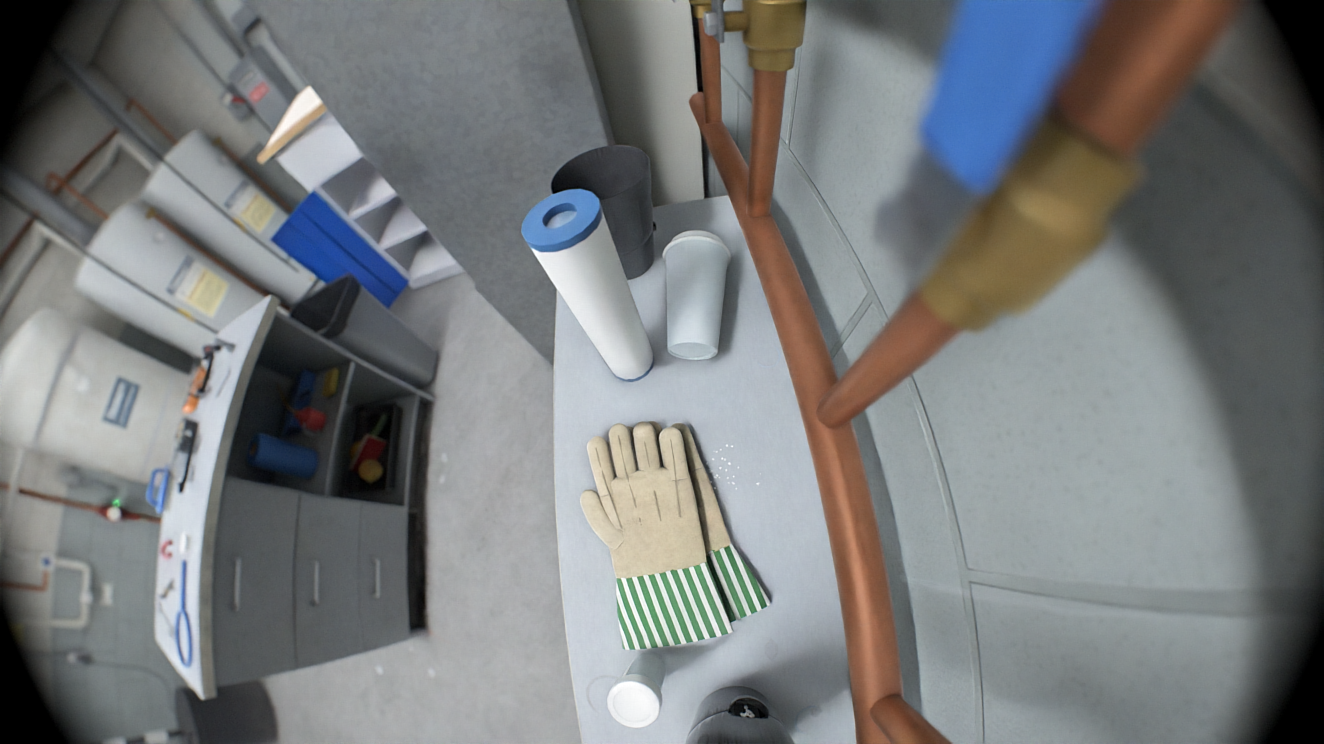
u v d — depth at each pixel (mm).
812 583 312
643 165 394
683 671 290
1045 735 54
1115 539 54
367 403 1327
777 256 248
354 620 694
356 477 1152
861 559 159
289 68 935
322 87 289
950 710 123
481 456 1270
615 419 419
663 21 436
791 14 118
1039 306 88
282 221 1591
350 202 1251
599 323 304
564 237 210
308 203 994
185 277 884
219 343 518
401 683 884
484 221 646
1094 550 62
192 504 372
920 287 81
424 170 497
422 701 852
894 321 105
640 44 473
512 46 349
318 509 708
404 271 1650
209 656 238
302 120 697
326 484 786
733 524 351
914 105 122
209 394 518
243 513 468
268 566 492
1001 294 56
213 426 457
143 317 682
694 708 270
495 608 1015
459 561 1099
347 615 677
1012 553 105
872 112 156
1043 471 91
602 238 232
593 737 262
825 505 186
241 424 736
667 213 559
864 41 133
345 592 704
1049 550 84
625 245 426
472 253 721
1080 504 72
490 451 1274
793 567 322
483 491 1208
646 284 498
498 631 978
